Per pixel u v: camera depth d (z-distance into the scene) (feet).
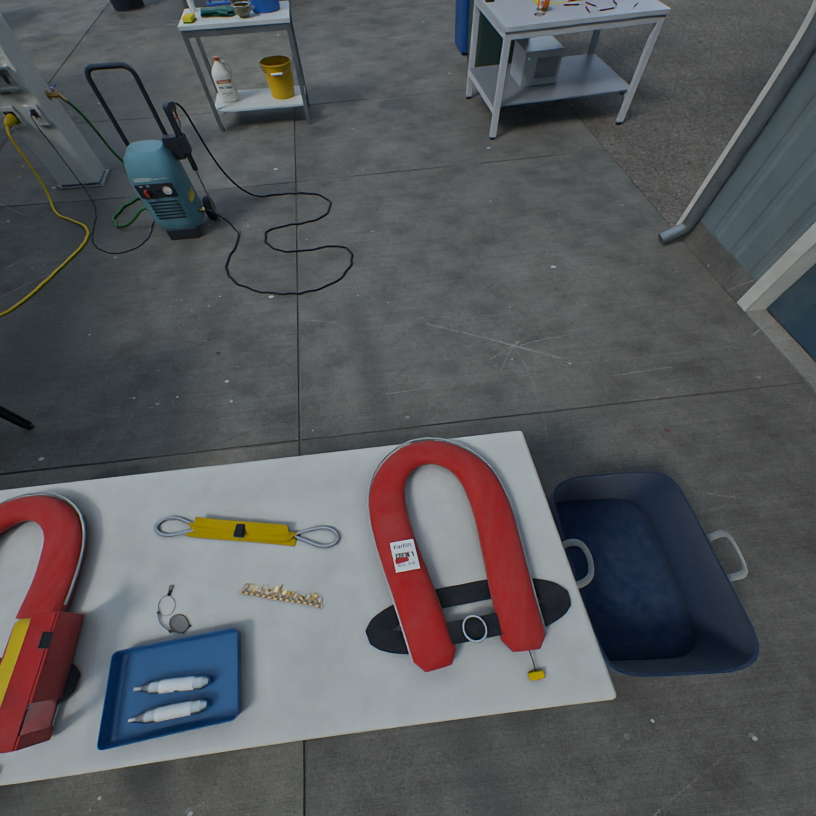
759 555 5.183
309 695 2.582
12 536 3.234
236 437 6.451
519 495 3.240
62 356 7.550
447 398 6.682
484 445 3.495
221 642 2.759
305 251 8.944
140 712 2.571
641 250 8.487
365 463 3.450
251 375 7.118
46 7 19.644
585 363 6.953
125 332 7.824
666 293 7.778
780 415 6.253
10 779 2.440
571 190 9.784
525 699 2.524
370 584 2.927
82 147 10.305
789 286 6.979
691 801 4.016
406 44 15.296
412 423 6.454
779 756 4.167
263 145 11.644
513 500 3.220
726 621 4.364
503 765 4.198
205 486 3.397
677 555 5.030
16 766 2.469
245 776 4.242
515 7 9.885
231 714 2.539
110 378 7.218
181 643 2.763
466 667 2.627
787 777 4.082
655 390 6.597
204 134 12.132
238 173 10.869
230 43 16.048
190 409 6.782
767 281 6.942
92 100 13.642
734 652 4.138
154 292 8.419
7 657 2.711
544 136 11.234
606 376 6.788
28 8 19.777
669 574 5.076
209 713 2.551
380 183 10.319
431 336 7.430
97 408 6.874
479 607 2.815
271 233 9.360
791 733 4.259
